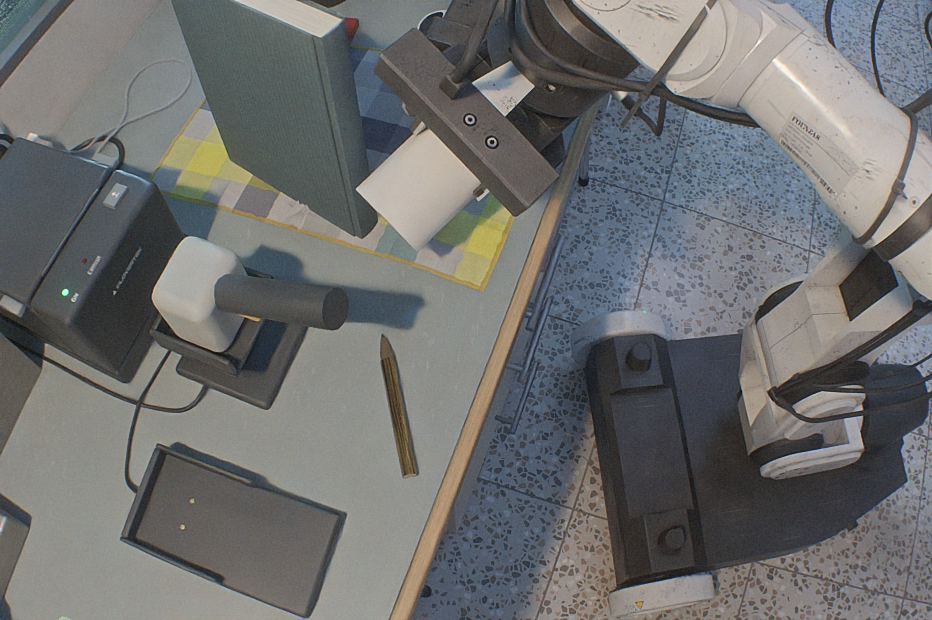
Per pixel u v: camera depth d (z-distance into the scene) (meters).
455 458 0.624
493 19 0.619
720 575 1.429
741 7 0.336
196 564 0.559
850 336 0.819
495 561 1.445
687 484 1.326
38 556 0.566
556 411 1.591
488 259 0.710
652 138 1.934
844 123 0.347
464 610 1.398
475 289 0.696
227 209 0.732
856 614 1.377
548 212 0.736
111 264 0.561
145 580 0.565
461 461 0.623
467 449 0.627
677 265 1.758
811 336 0.888
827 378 0.896
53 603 0.547
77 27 0.753
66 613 0.544
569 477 1.526
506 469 1.532
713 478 1.353
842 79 0.348
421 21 0.854
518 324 0.683
